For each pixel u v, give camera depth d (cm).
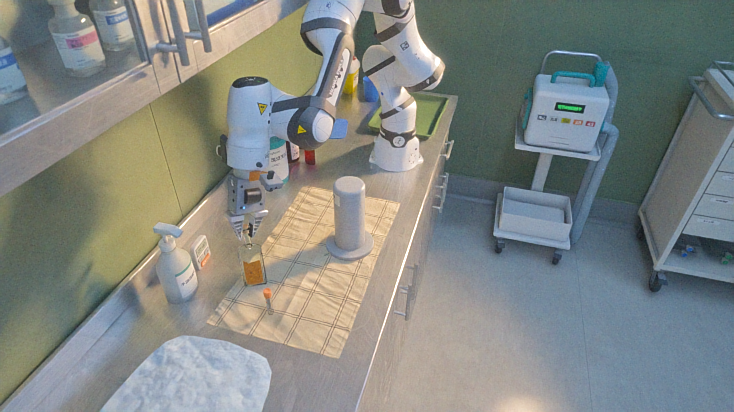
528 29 219.3
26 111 55.6
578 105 193.6
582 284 228.7
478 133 258.0
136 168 104.1
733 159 178.1
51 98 58.6
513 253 246.2
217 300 108.4
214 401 86.8
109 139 95.1
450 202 282.2
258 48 147.3
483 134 257.4
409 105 142.7
